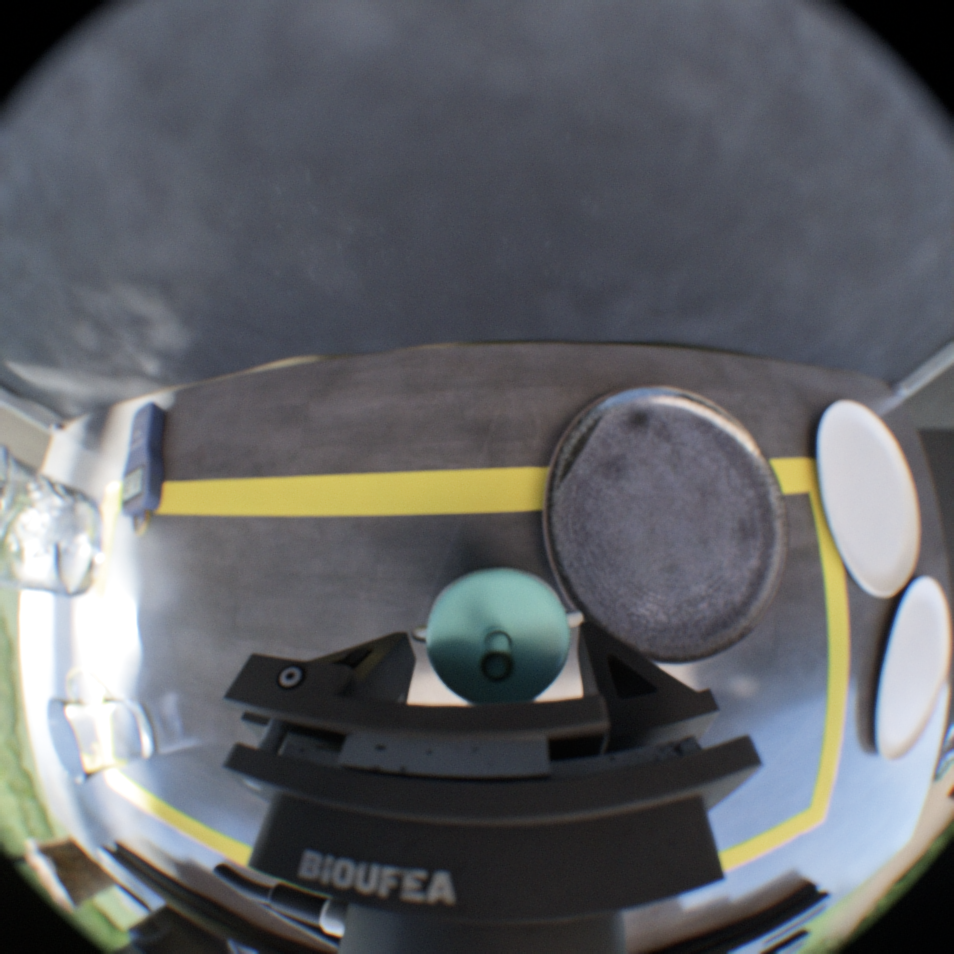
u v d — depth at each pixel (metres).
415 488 0.262
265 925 0.112
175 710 0.204
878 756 0.121
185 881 0.121
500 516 0.251
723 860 0.128
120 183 0.099
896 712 0.129
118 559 0.257
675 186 0.146
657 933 0.101
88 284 0.156
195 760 0.188
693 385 0.278
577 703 0.057
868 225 0.107
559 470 0.243
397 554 0.247
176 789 0.173
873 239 0.114
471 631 0.089
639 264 0.212
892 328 0.186
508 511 0.252
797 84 0.051
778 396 0.270
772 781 0.152
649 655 0.193
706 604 0.209
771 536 0.216
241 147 0.114
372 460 0.273
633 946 0.097
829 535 0.219
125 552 0.260
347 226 0.182
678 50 0.064
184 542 0.260
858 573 0.190
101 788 0.154
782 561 0.202
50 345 0.196
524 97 0.109
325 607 0.236
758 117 0.084
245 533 0.259
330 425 0.287
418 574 0.241
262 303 0.243
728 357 0.288
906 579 0.171
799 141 0.084
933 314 0.135
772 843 0.121
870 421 0.238
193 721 0.202
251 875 0.143
